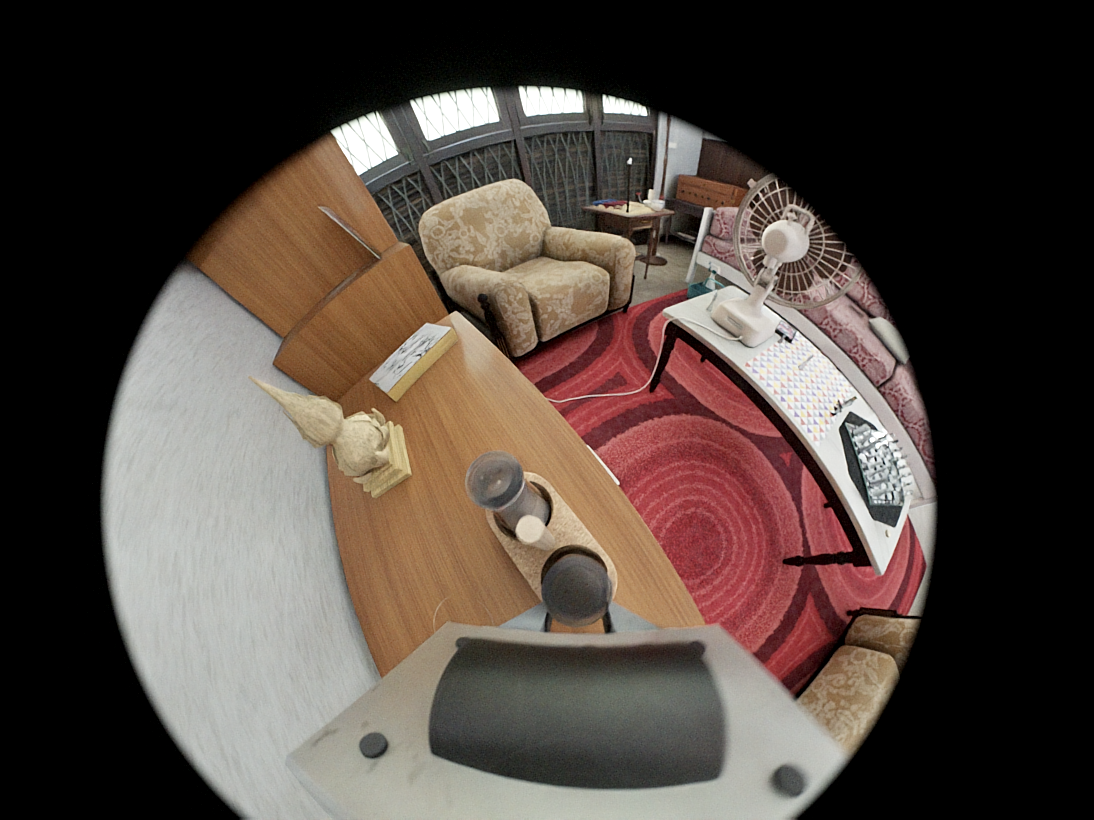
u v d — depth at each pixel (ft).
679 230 3.996
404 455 1.033
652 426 3.022
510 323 2.811
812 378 1.217
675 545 2.578
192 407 0.459
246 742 0.238
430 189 2.037
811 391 1.205
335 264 1.017
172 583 0.271
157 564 0.237
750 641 1.964
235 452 0.683
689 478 2.721
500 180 2.270
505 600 0.792
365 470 0.879
